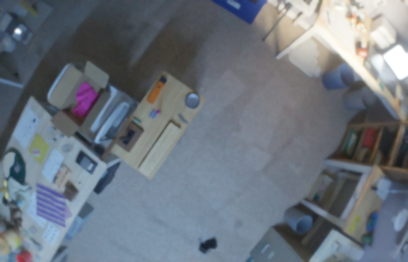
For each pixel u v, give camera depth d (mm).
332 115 1699
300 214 1407
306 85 1732
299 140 1682
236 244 1594
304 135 1686
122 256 1592
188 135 1702
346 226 928
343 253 851
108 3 1842
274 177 1654
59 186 907
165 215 1636
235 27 1795
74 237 1612
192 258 1586
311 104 1714
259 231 1603
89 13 1835
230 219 1623
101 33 1807
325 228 1405
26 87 1769
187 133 1704
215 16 1808
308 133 1687
